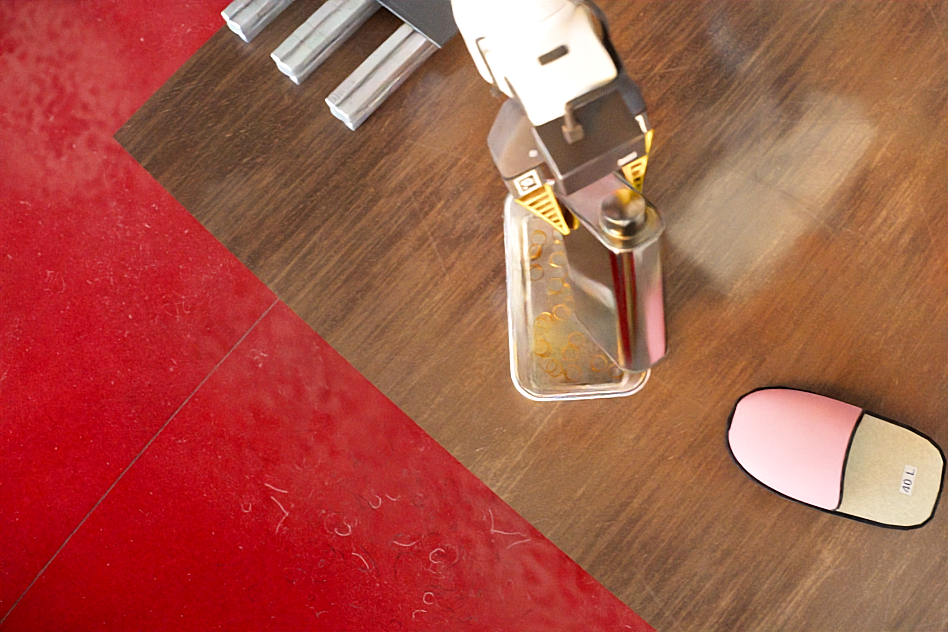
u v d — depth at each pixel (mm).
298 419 1802
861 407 975
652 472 953
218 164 1020
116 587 1707
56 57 1982
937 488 941
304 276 992
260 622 1705
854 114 1058
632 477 952
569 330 985
